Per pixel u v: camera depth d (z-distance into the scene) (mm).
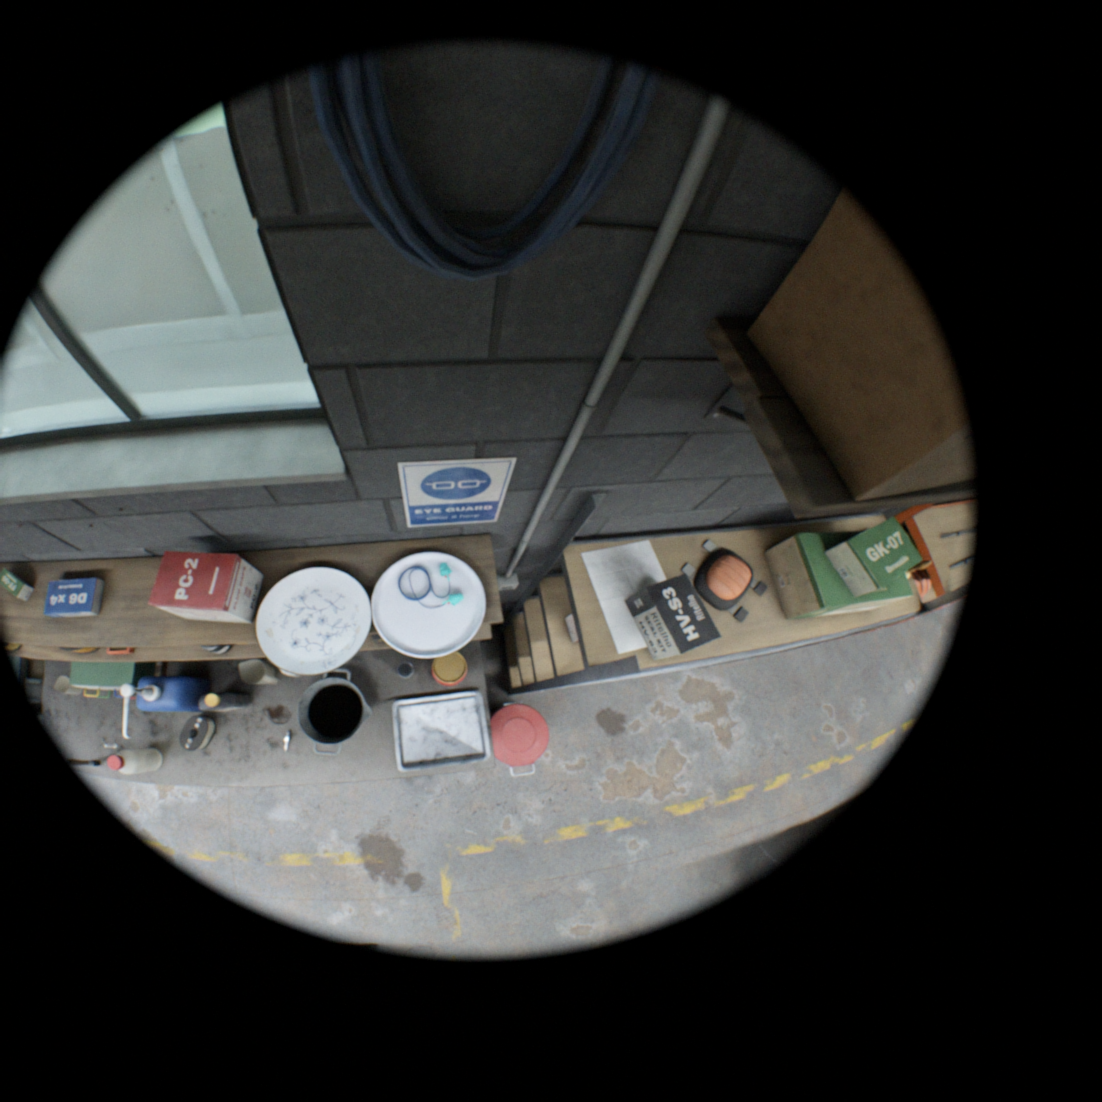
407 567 1075
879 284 319
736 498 1121
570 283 470
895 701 2395
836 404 397
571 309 505
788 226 410
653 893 1863
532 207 372
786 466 421
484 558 1109
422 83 277
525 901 1840
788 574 1129
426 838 1972
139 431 778
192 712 1441
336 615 1004
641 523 1212
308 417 809
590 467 873
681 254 443
